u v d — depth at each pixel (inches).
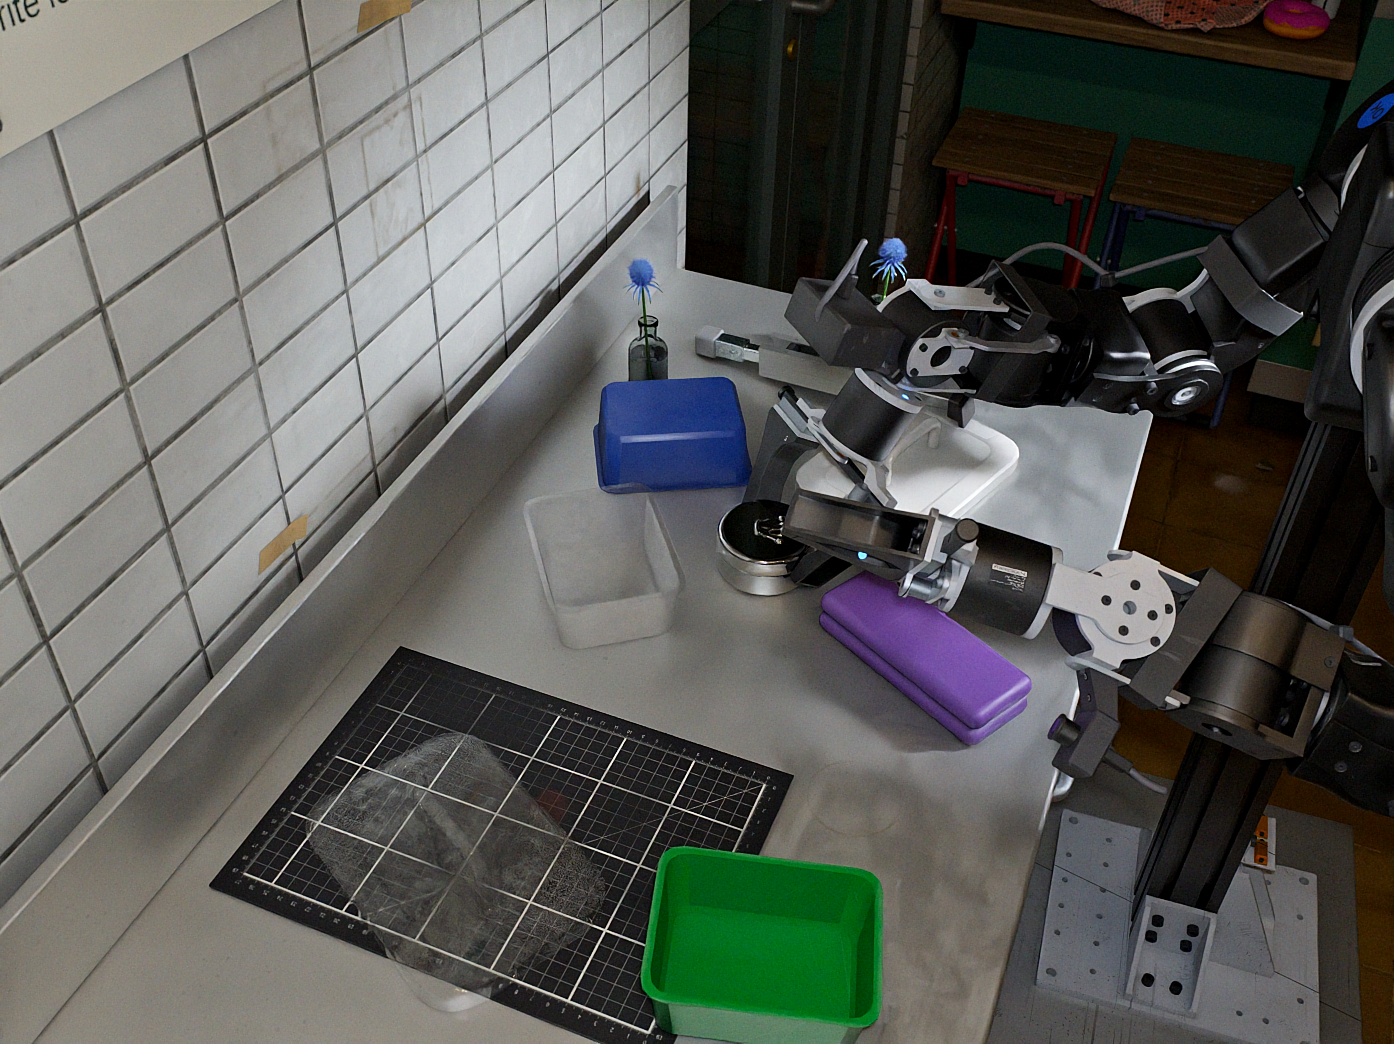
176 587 32.84
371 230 36.66
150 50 27.21
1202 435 105.05
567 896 33.27
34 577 28.33
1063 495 45.48
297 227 33.58
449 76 38.29
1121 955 49.38
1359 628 89.54
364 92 34.71
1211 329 41.50
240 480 34.11
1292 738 30.52
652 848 34.38
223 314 31.81
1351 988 49.03
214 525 33.60
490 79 40.46
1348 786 30.39
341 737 36.85
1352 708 29.95
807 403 42.43
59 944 30.20
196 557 33.26
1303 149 102.36
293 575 37.52
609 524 43.86
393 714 37.50
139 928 32.49
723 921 32.78
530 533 43.45
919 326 38.28
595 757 36.53
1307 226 38.20
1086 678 31.48
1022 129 105.17
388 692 38.10
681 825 34.93
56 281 26.79
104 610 30.63
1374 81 87.04
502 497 44.76
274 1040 30.45
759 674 39.10
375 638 39.83
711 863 31.97
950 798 35.92
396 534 39.70
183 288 30.28
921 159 104.58
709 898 32.70
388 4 34.65
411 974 31.74
